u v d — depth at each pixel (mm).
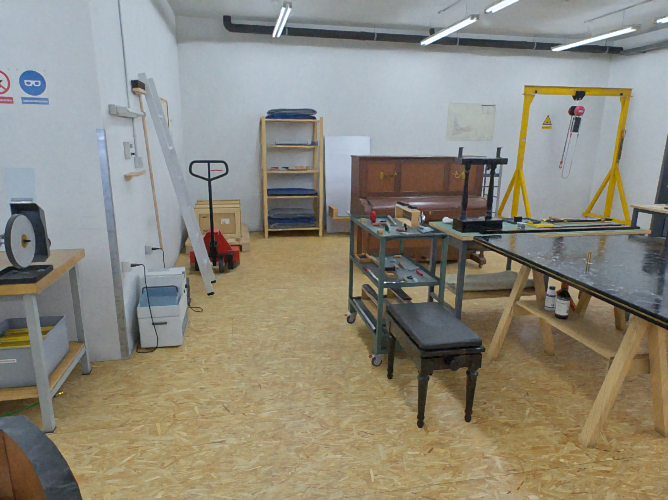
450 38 6799
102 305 2924
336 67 6777
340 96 6890
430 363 2249
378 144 7183
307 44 6621
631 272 2354
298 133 6901
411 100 7117
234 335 3411
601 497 1918
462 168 5106
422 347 2225
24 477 643
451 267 5262
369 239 5095
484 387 2741
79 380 2772
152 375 2835
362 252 4916
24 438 648
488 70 7243
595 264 2499
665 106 6687
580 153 7920
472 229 3388
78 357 2678
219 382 2762
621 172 7481
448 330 2365
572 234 3429
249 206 7022
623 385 2787
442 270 2854
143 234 3665
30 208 2178
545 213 8073
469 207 4957
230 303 4058
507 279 3722
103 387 2697
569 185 8030
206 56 6400
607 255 2806
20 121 2588
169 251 4945
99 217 2793
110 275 2889
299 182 7083
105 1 2842
